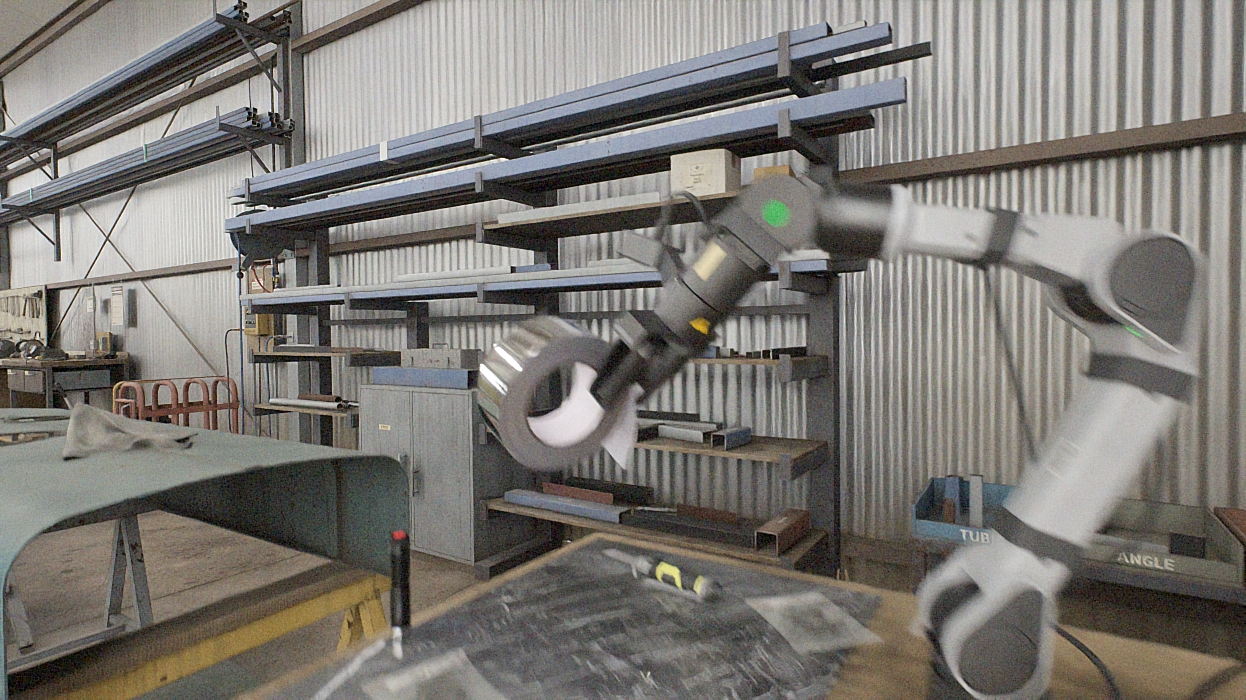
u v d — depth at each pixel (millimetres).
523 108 2993
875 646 762
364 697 663
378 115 4616
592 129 3061
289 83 5037
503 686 680
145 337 6843
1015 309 2498
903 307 2728
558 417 614
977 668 456
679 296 534
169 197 6443
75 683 1018
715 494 3219
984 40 2548
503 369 535
